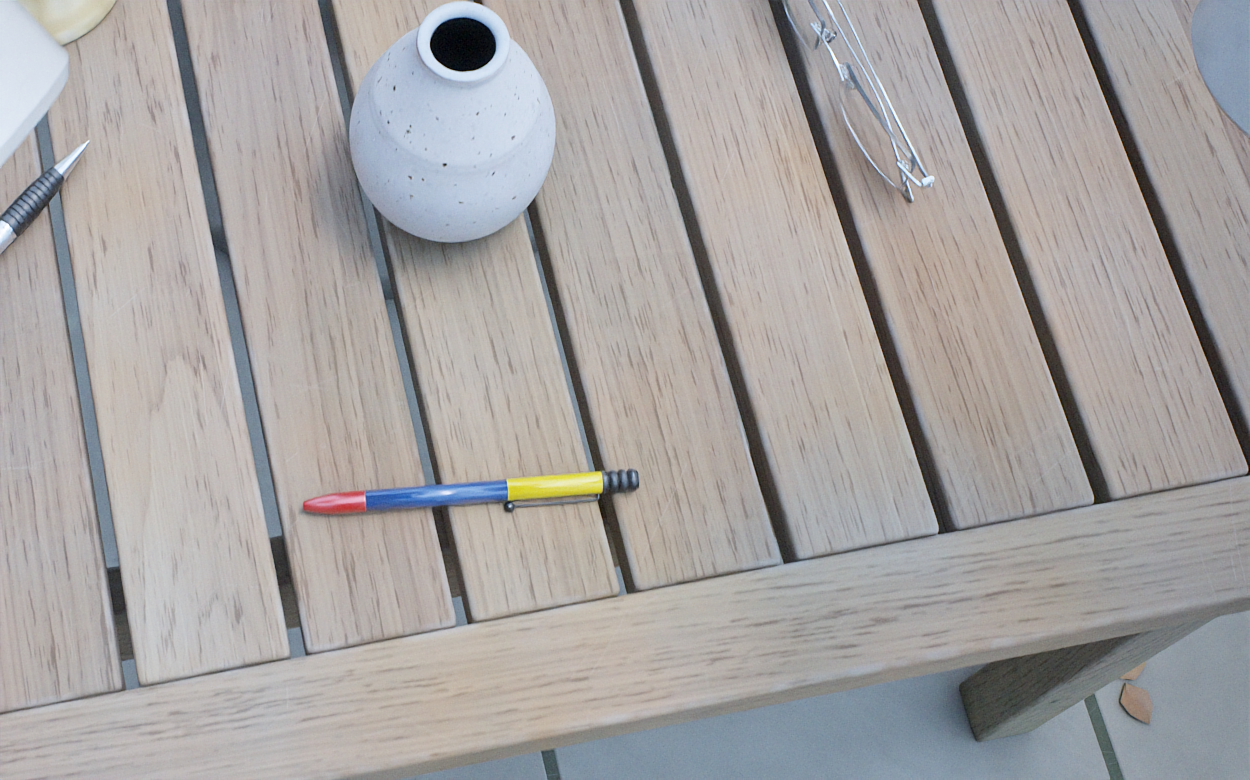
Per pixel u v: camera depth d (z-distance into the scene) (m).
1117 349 0.739
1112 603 0.702
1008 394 0.732
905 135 0.744
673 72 0.780
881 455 0.721
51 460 0.714
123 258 0.745
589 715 0.683
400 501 0.703
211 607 0.694
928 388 0.732
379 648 0.690
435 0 0.790
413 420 1.524
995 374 0.735
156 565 0.700
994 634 0.696
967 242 0.755
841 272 0.749
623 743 1.433
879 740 1.438
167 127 0.766
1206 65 0.459
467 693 0.685
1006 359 0.737
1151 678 1.459
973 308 0.745
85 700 0.682
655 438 0.722
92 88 0.772
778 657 0.692
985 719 1.411
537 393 0.727
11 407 0.722
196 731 0.678
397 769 0.681
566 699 0.685
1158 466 0.722
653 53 0.784
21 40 0.275
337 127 0.768
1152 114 0.778
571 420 0.724
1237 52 0.450
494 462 0.717
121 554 0.701
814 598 0.700
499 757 0.699
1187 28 0.793
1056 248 0.754
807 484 0.716
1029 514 0.715
